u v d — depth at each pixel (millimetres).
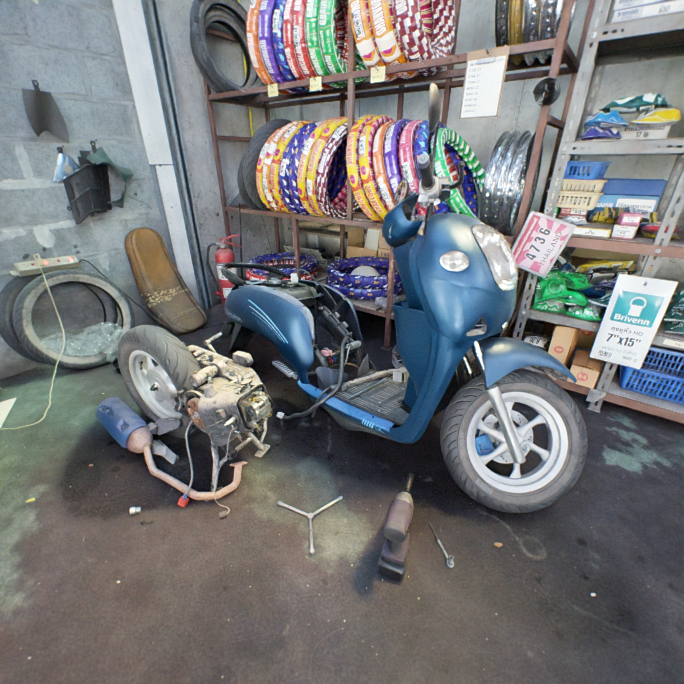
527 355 1140
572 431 1166
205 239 2721
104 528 1161
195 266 2724
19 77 1703
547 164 2237
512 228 1813
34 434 1561
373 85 1964
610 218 1534
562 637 893
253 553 1086
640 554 1081
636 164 1999
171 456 1390
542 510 1217
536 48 1318
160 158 2291
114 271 2267
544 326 2241
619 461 1414
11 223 1818
